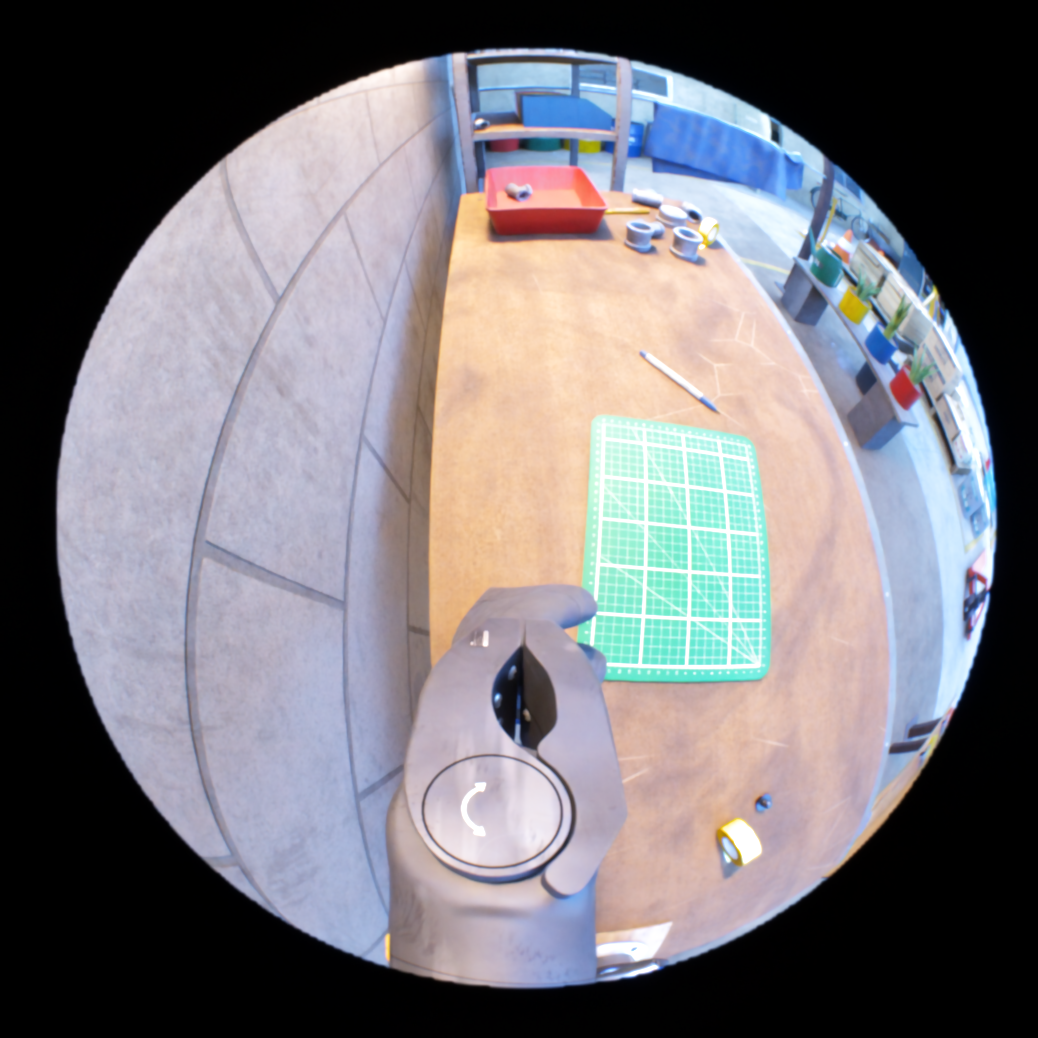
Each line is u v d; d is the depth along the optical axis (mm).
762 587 374
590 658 271
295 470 284
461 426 457
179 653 133
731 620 363
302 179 204
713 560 387
